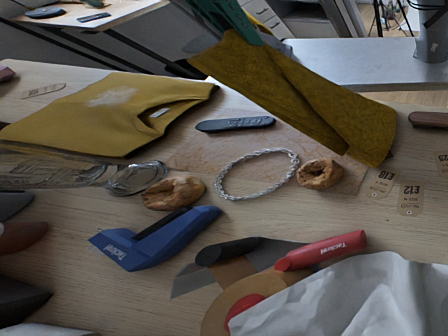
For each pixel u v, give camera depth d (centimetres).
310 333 17.9
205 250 22.6
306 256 23.7
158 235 25.8
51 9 95.2
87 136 35.4
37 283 24.8
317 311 19.5
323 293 21.2
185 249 27.2
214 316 19.4
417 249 27.6
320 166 32.3
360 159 33.8
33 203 30.4
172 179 30.3
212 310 19.7
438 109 43.3
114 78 44.6
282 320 18.1
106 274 25.4
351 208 30.7
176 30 149.7
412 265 21.0
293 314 18.6
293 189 32.3
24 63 50.4
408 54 71.5
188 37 157.0
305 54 70.5
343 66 66.7
